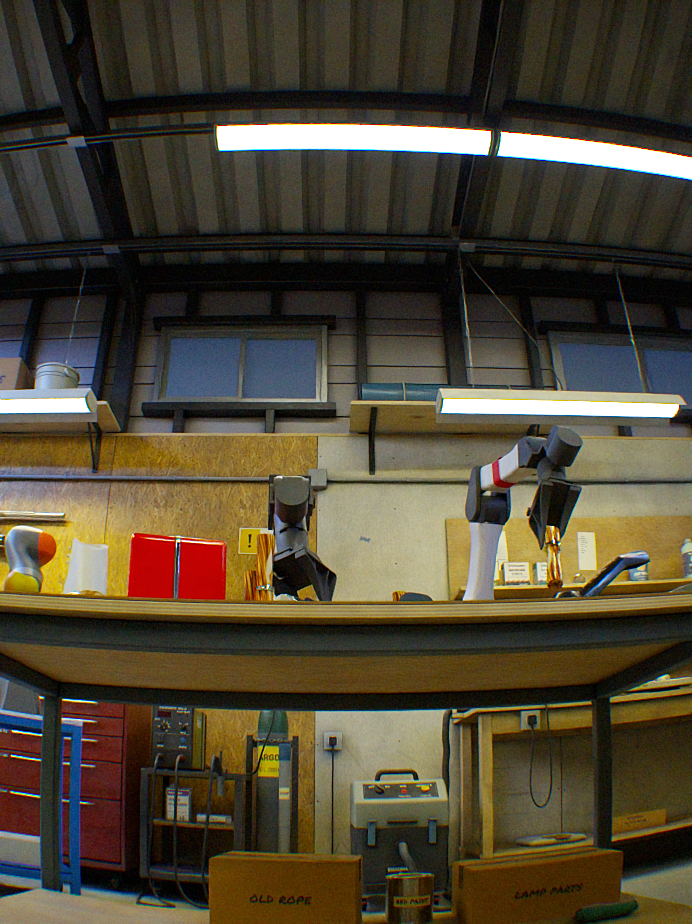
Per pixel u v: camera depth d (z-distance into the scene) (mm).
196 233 4571
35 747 3018
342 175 4114
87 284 4631
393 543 3943
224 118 3846
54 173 4107
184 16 3212
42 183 4084
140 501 4037
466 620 1058
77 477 4066
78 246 4003
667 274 4657
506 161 3985
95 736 3050
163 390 4391
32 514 3942
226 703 1774
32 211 4347
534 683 1707
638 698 3031
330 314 4641
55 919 1196
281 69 3512
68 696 1772
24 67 3427
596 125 3606
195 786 3432
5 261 4477
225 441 4181
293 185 4177
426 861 2697
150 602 1045
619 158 3213
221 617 1043
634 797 3366
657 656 1421
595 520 3968
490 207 4326
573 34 3226
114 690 1782
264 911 1331
